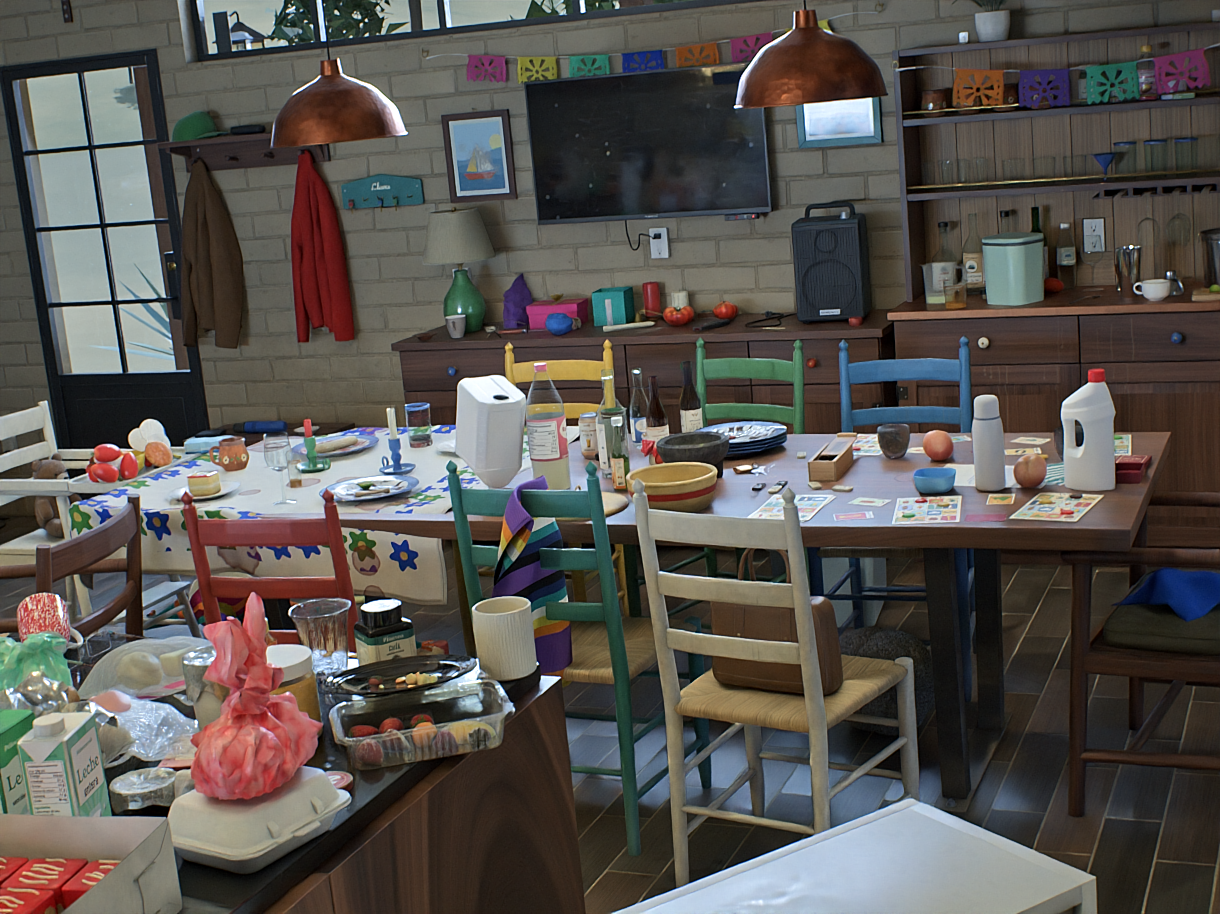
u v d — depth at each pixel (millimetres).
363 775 2341
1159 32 5705
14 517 8359
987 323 5916
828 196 6515
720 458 4474
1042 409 5914
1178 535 5838
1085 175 6131
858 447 4698
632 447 5000
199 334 7736
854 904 2191
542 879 2682
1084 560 3972
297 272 7296
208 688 2493
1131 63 5726
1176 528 5835
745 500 4276
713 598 3661
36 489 5197
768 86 4116
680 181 6637
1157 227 6079
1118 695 4839
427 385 6822
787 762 4596
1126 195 5873
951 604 4087
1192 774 4284
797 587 3551
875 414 5243
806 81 4077
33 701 2350
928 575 4084
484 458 4499
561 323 6587
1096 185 5894
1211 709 4677
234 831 2047
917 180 6295
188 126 7278
